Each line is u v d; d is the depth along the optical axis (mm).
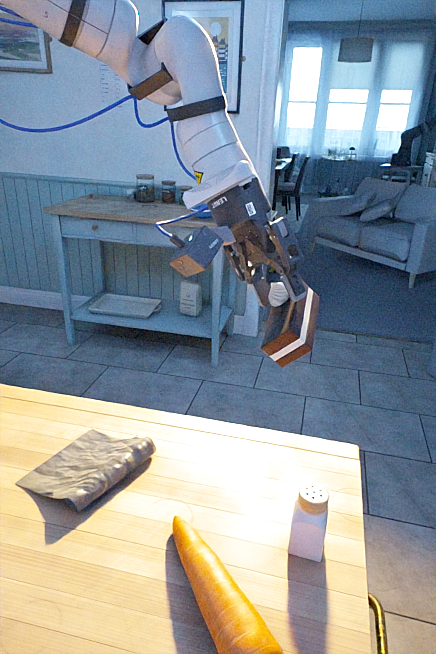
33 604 573
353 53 6447
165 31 549
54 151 3216
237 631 494
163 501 725
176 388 2724
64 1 491
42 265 3594
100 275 3418
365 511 1930
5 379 2751
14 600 577
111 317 3067
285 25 2738
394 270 4983
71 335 3112
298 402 2636
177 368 2934
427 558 1743
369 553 1749
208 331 2924
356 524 699
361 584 611
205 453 829
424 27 8181
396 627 1507
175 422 908
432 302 4149
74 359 2994
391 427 2456
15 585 594
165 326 2969
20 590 589
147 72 586
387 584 1639
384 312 3900
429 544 1799
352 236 4856
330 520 703
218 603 526
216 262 2659
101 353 3079
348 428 2433
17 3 497
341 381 2863
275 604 582
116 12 516
